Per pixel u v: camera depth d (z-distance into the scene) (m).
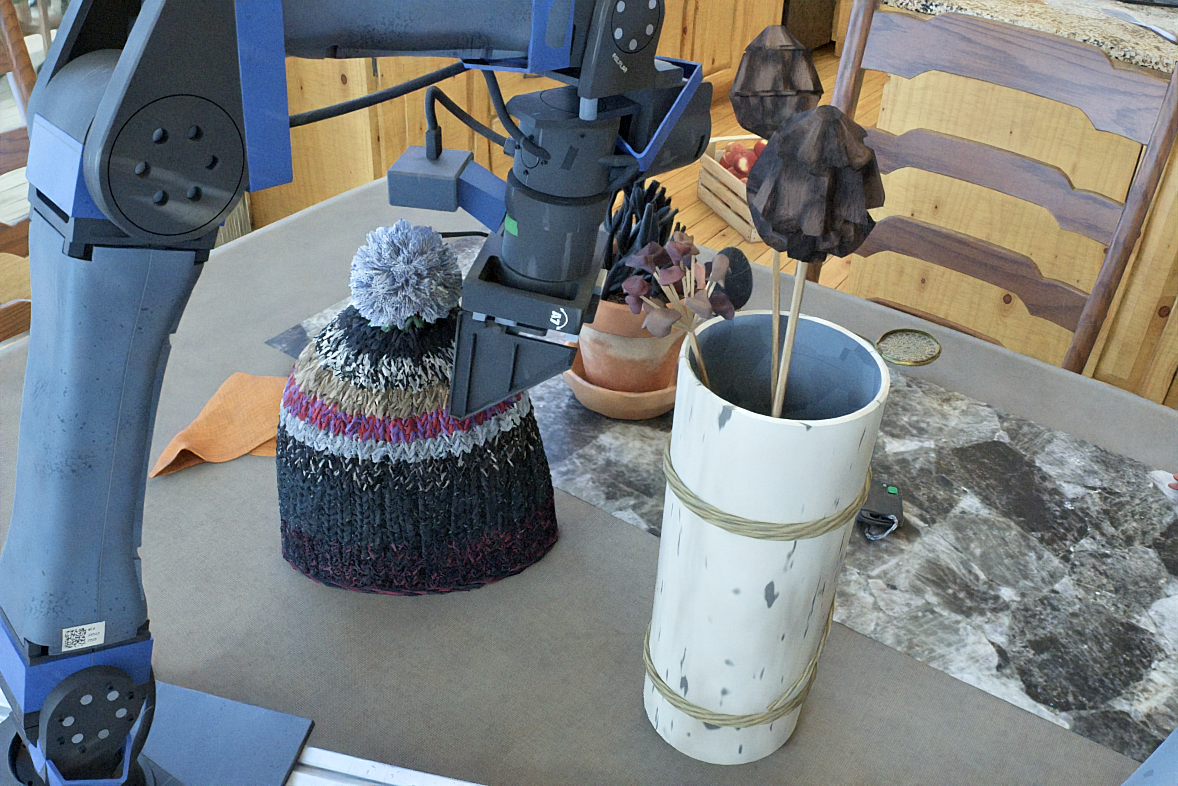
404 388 0.600
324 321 0.994
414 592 0.684
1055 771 0.575
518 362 0.580
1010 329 2.151
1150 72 1.716
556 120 0.493
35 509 0.376
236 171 0.348
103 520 0.387
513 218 0.548
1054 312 1.197
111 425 0.372
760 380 0.529
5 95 4.081
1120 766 0.576
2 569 0.402
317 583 0.690
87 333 0.347
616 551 0.733
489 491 0.656
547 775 0.568
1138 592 0.708
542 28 0.446
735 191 2.954
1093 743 0.592
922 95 2.015
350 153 2.477
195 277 0.371
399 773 0.530
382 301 0.563
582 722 0.602
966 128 1.993
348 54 0.387
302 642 0.644
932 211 2.130
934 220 2.137
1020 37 1.149
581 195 0.529
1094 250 1.950
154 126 0.316
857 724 0.606
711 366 0.511
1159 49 1.705
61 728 0.400
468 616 0.672
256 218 2.870
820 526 0.460
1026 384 0.948
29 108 0.351
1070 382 0.947
